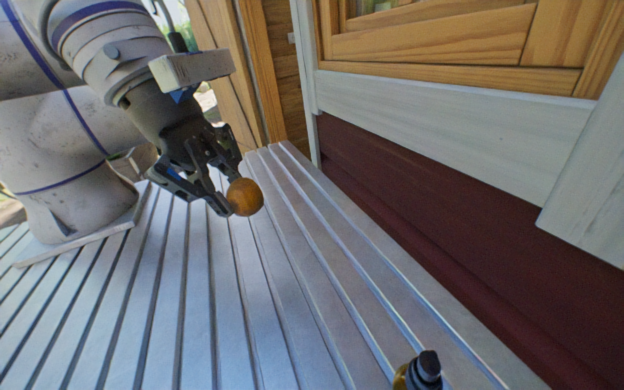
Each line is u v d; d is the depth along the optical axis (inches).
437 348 9.49
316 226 16.62
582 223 8.71
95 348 11.44
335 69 23.18
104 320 12.66
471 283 16.08
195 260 15.46
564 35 8.39
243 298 13.13
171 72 7.35
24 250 18.02
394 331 10.23
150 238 18.09
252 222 18.74
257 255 15.08
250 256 15.09
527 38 9.39
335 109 24.59
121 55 8.12
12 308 14.21
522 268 12.01
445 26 12.22
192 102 10.30
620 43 7.11
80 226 18.16
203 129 11.56
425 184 16.59
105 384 10.06
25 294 15.02
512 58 10.00
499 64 10.52
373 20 18.42
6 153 15.14
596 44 7.55
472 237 14.27
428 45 13.46
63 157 17.06
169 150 9.77
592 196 8.23
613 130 7.32
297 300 12.08
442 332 9.94
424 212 17.58
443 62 12.93
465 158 12.45
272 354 10.14
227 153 12.15
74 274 15.93
